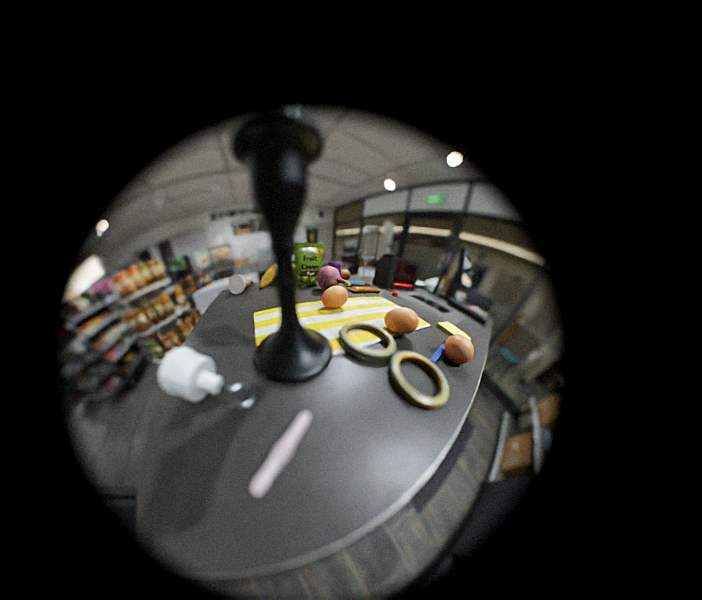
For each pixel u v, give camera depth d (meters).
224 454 0.071
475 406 0.851
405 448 0.073
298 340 0.120
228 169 0.640
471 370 0.126
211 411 0.095
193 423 0.084
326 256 3.720
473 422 0.735
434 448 0.068
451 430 0.075
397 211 1.334
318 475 0.066
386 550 0.269
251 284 0.439
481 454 0.504
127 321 0.579
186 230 1.634
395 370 0.115
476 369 0.126
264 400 0.106
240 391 0.112
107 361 0.616
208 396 0.105
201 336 0.185
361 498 0.054
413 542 0.261
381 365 0.136
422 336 0.186
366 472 0.065
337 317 0.212
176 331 1.114
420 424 0.085
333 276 0.291
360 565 0.229
